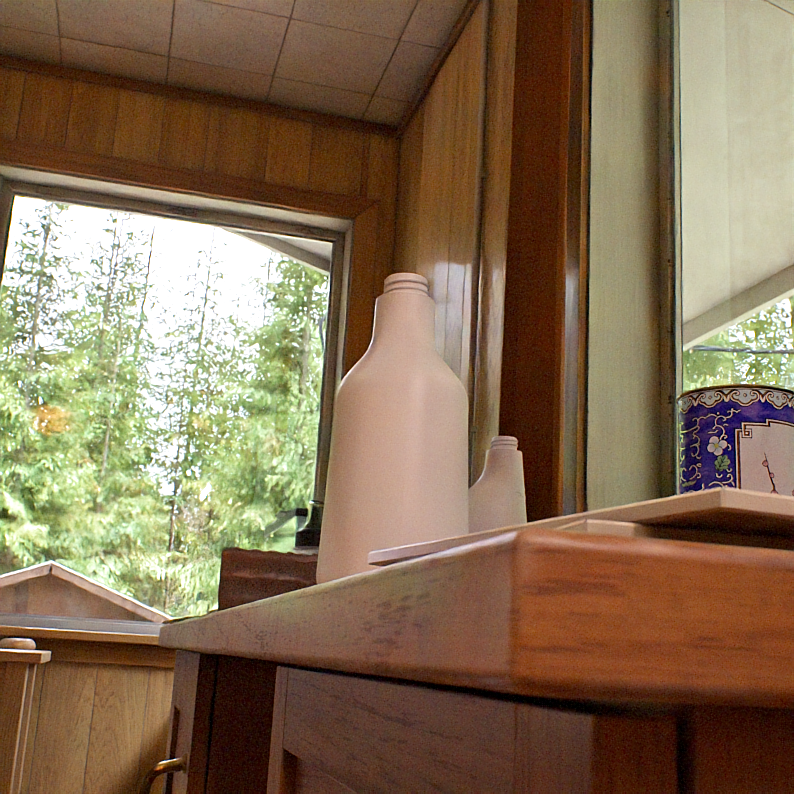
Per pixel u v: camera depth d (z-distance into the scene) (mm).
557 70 1783
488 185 2376
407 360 564
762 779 198
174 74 3100
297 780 515
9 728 2320
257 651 470
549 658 172
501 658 177
